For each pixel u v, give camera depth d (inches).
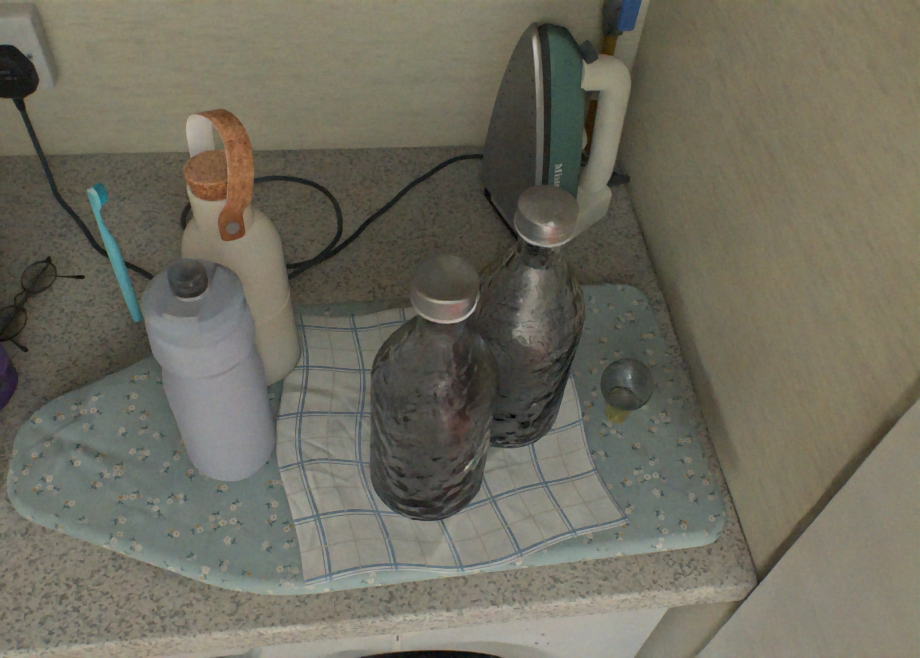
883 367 22.42
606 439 30.62
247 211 25.94
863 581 22.97
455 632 36.22
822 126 24.73
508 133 35.63
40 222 37.76
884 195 22.03
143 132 40.25
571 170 35.88
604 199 39.40
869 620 22.78
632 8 35.10
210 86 38.75
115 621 27.44
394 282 37.15
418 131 42.16
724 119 31.07
